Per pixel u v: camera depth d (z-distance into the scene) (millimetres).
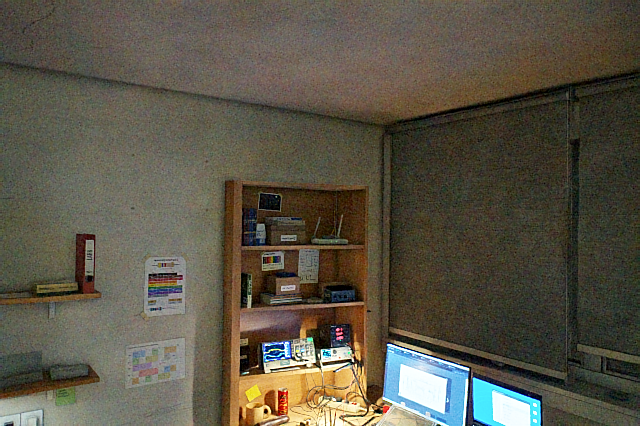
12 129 2129
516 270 2555
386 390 2752
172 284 2532
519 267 2541
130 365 2409
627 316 2121
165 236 2513
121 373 2385
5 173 2113
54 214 2221
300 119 2999
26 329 2155
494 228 2669
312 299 2824
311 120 3046
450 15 1566
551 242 2407
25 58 2052
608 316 2183
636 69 2089
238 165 2755
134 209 2425
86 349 2295
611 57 1942
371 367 3321
